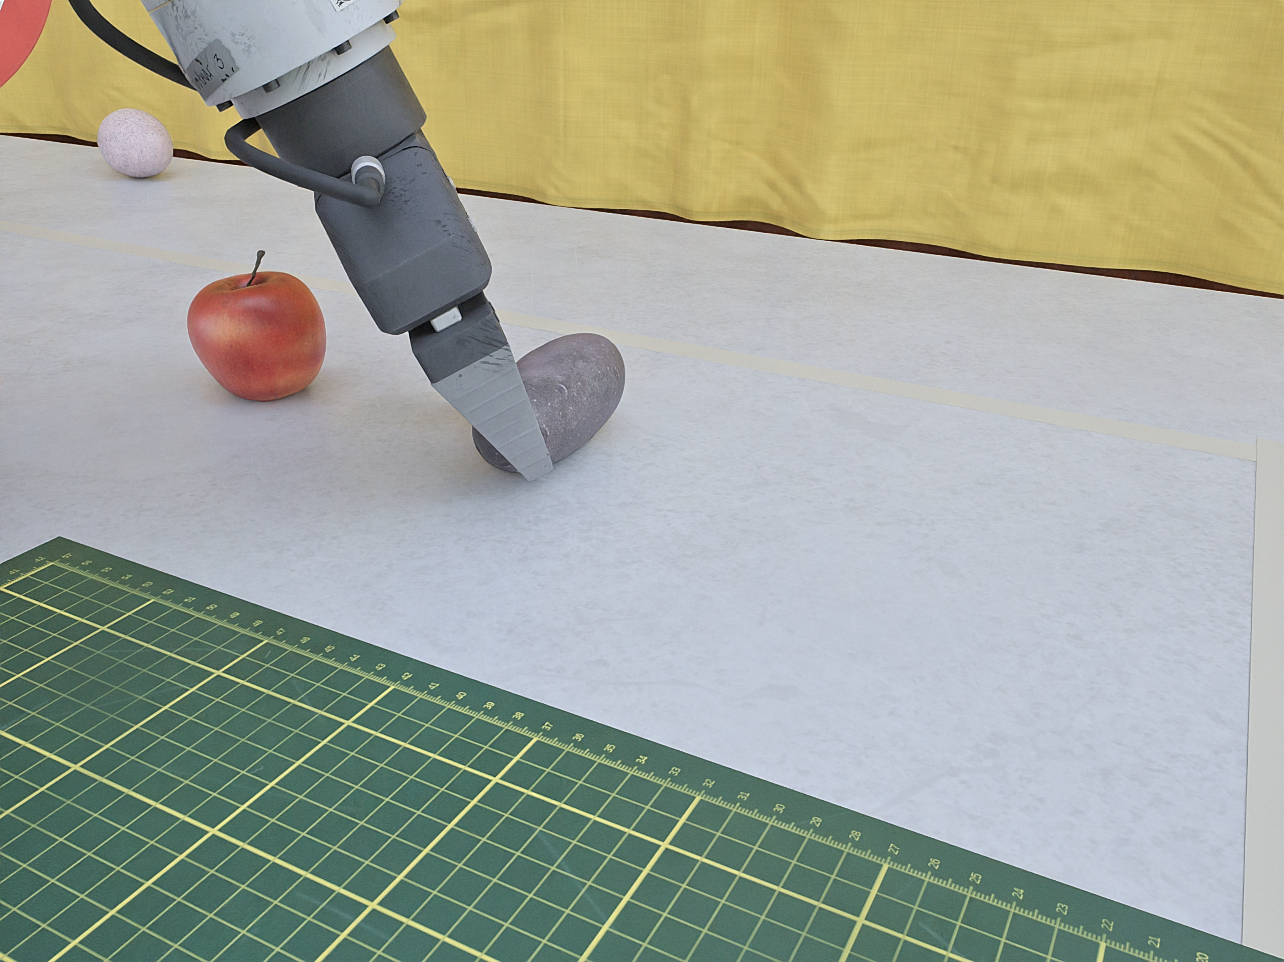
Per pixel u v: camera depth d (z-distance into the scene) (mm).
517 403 420
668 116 927
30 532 430
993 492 479
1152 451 522
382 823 289
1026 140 804
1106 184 800
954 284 774
